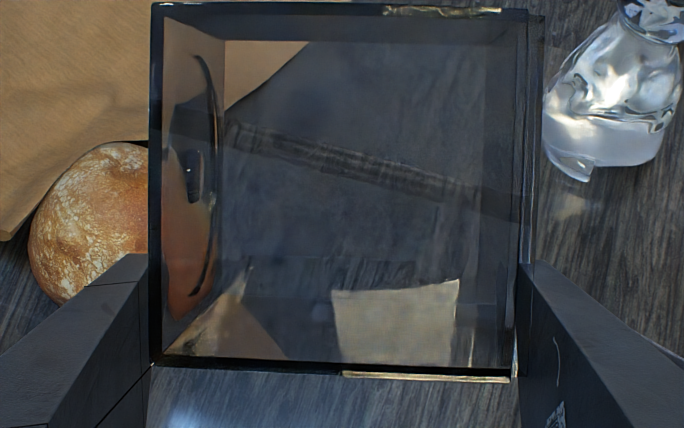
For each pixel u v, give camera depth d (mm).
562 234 544
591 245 541
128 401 183
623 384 143
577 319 173
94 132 562
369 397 508
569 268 535
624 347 159
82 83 595
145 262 206
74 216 492
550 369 178
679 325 518
